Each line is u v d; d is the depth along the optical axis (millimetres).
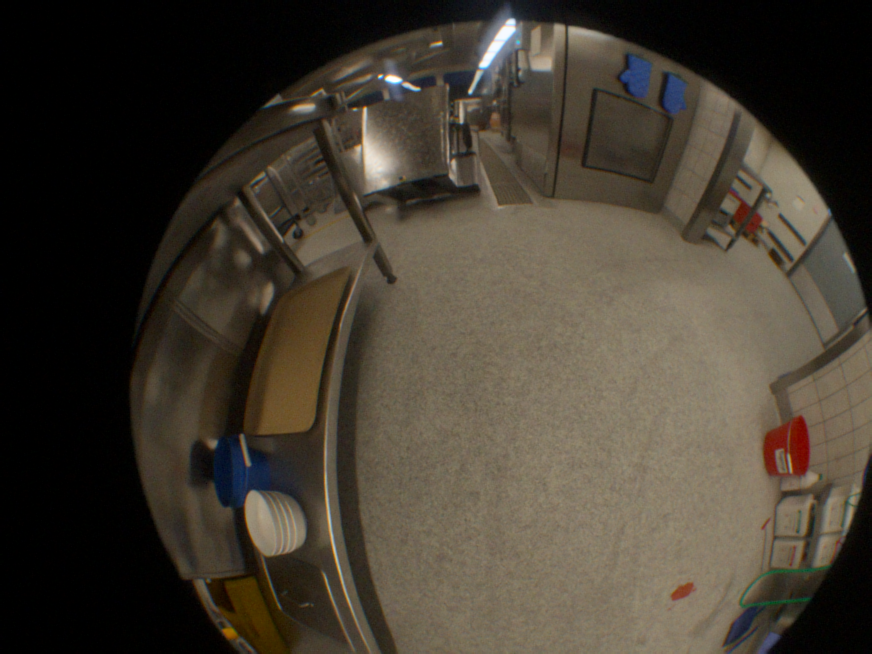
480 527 523
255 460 298
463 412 633
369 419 629
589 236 932
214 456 216
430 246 916
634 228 999
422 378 672
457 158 849
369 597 422
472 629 399
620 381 655
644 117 391
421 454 593
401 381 671
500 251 877
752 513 438
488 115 2972
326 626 200
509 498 549
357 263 560
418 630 387
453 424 621
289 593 218
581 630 382
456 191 1080
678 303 780
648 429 598
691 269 886
